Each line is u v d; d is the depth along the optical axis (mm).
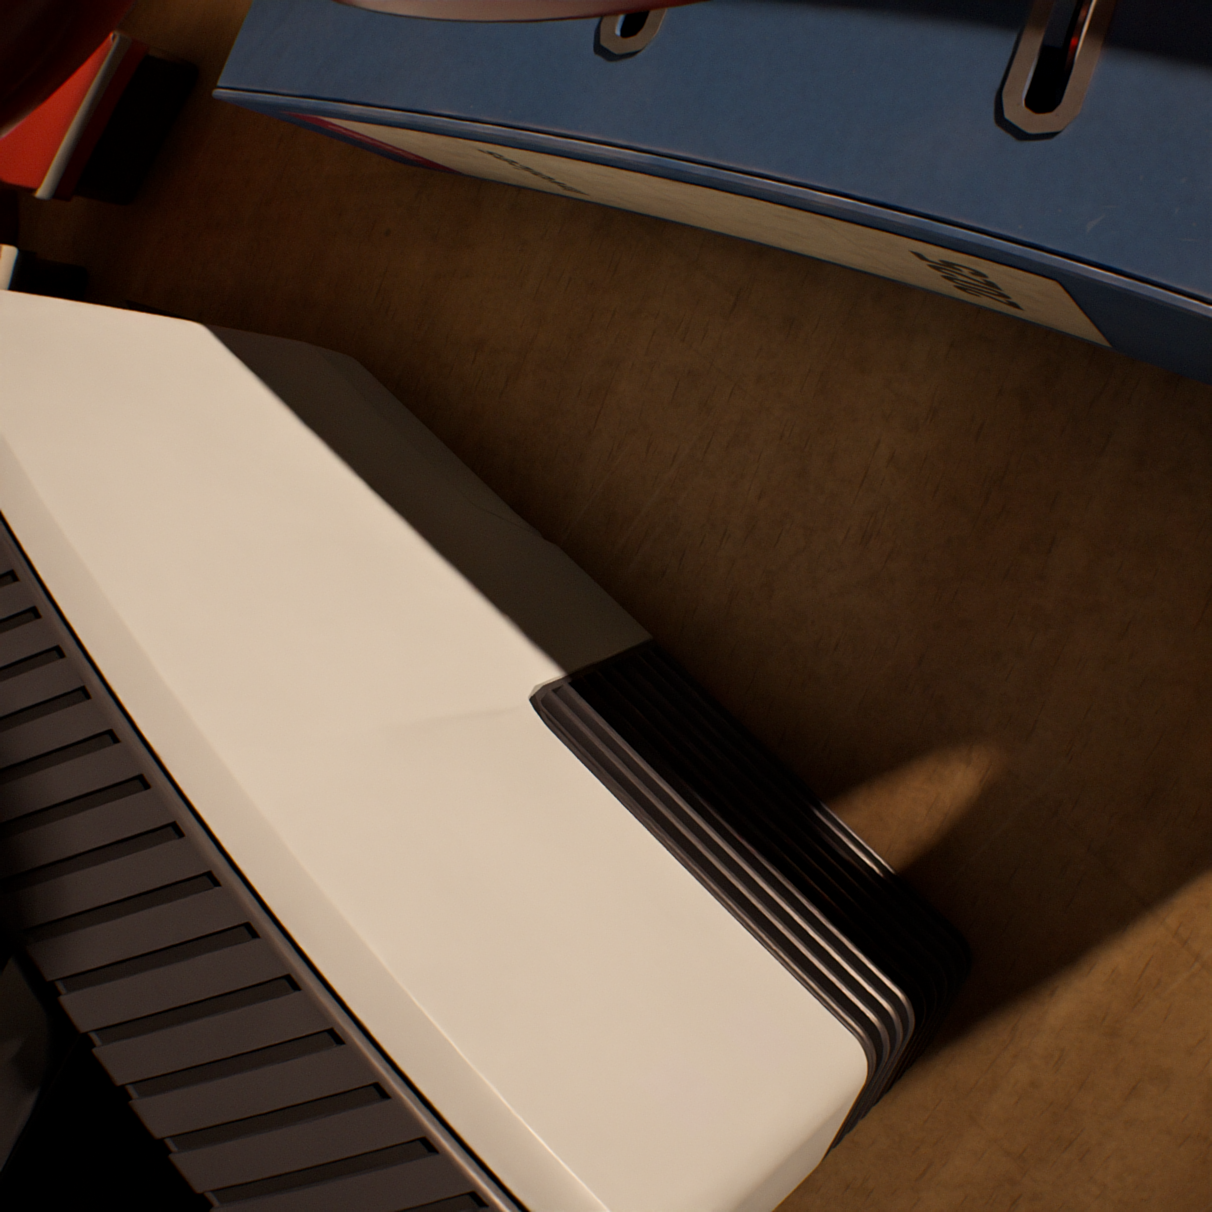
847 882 239
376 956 145
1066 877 240
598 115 206
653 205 255
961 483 251
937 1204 254
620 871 194
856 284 261
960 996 252
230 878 150
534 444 306
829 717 268
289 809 159
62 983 145
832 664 267
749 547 277
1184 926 227
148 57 372
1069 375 237
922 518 255
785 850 238
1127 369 231
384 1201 129
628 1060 155
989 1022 249
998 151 170
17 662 167
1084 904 238
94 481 196
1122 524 233
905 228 180
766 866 225
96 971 145
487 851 178
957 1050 252
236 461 234
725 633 280
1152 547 230
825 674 268
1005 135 169
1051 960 242
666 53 199
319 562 221
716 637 282
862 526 262
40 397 207
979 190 172
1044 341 240
